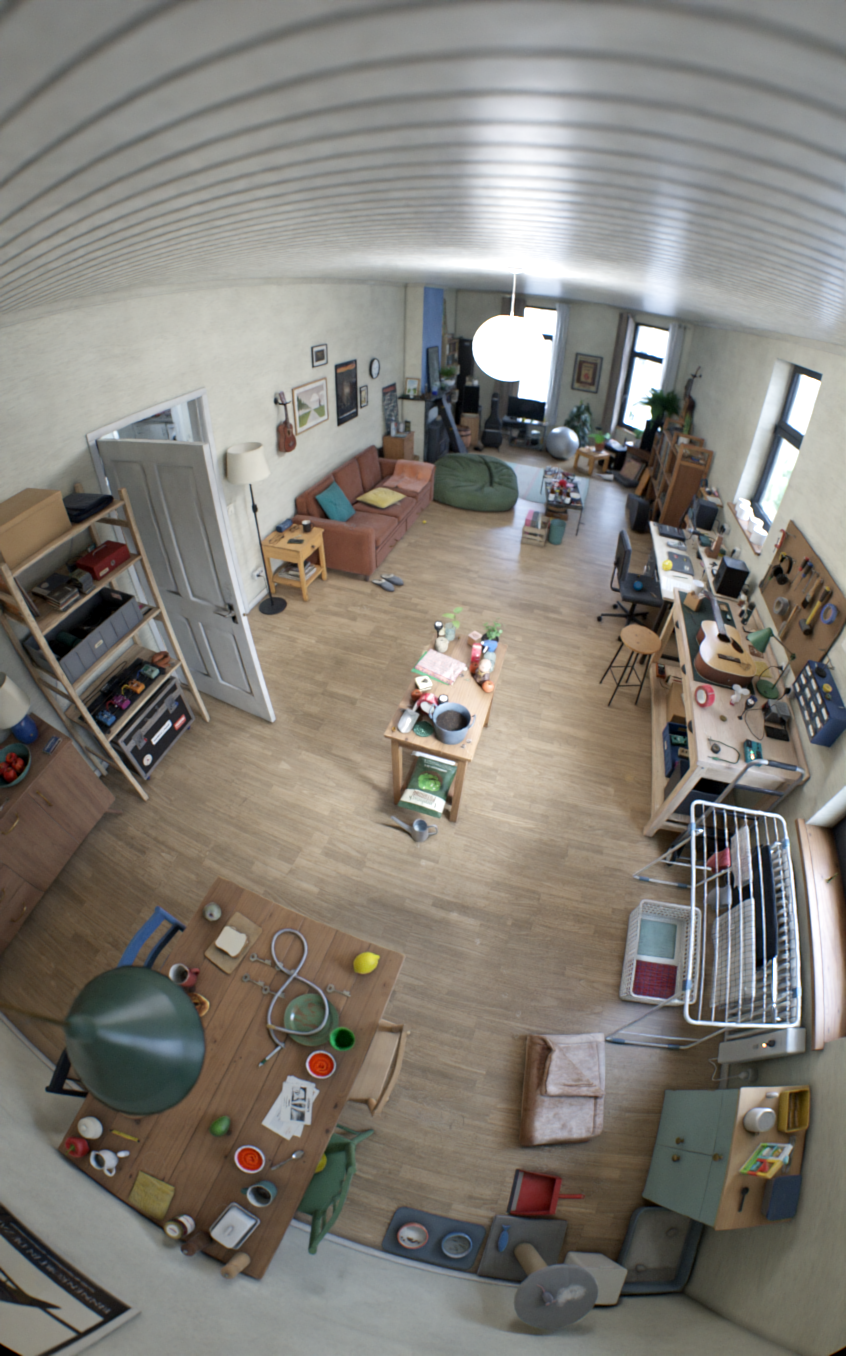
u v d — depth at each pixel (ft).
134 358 7.535
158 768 9.485
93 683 8.625
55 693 7.705
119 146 0.931
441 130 1.218
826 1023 3.378
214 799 9.037
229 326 9.739
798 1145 2.308
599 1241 2.752
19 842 5.723
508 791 9.553
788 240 1.650
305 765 9.900
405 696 8.310
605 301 18.392
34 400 5.800
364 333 16.265
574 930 7.162
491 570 16.272
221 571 8.110
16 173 0.813
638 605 14.971
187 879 7.575
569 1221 3.122
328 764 9.957
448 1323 1.370
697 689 7.689
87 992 2.150
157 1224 1.862
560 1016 5.947
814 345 7.332
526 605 14.735
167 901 7.161
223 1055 3.712
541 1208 3.360
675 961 6.481
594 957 6.732
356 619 13.936
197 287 8.231
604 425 27.082
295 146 1.329
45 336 5.506
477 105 0.972
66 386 6.316
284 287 11.066
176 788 9.139
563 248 4.200
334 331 14.284
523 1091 4.934
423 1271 2.474
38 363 5.597
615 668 12.568
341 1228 3.102
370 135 1.270
